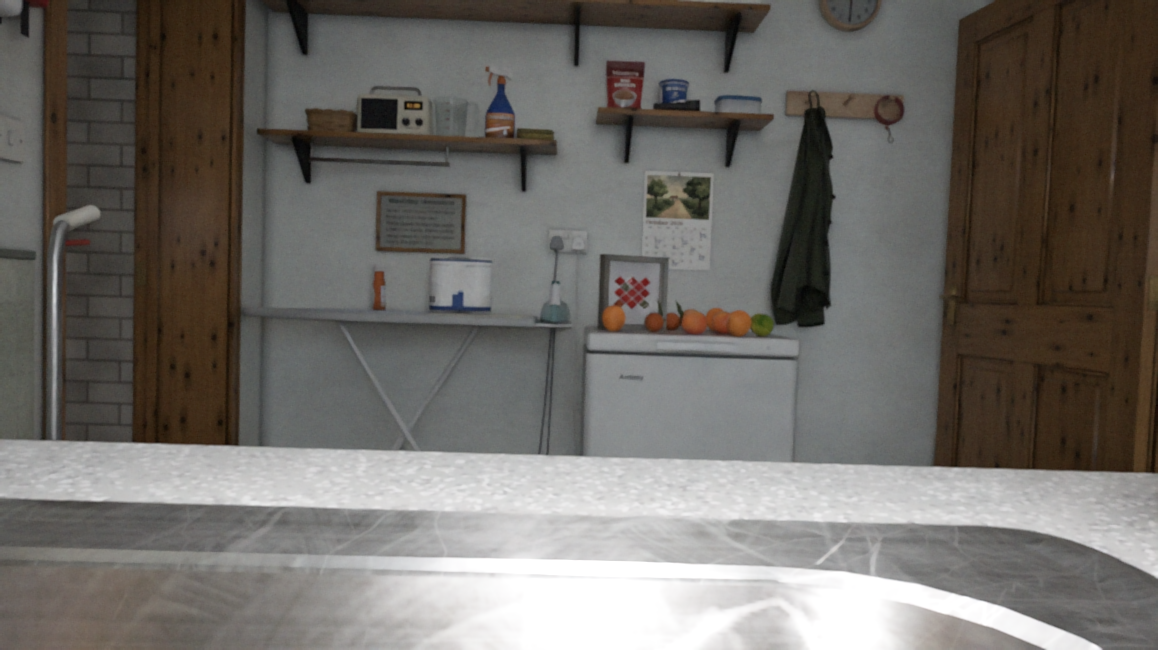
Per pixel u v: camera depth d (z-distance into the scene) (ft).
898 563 0.608
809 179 9.538
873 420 10.263
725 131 10.049
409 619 0.575
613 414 8.206
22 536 0.599
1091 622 0.506
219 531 0.628
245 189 9.348
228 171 8.883
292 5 9.296
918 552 0.636
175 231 8.900
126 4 9.172
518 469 0.917
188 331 8.954
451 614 0.576
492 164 10.001
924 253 10.179
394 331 10.069
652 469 0.941
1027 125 8.477
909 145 10.110
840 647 0.576
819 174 9.540
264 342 10.038
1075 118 7.825
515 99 9.970
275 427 10.090
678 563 0.592
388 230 9.990
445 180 9.997
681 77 10.005
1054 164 8.120
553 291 9.112
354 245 10.008
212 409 9.001
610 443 8.219
